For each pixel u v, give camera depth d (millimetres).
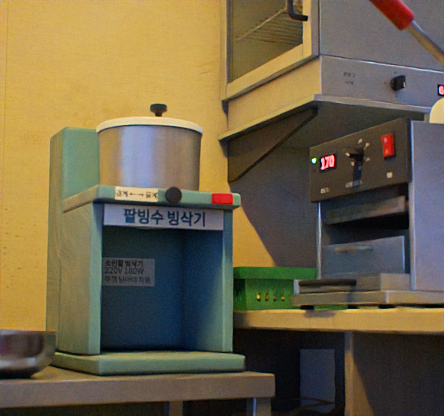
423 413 1341
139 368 1372
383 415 1311
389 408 1317
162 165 1464
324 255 1480
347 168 1411
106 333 1593
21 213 1728
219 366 1429
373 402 1306
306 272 1714
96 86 1818
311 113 1608
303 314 1403
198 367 1413
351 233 1529
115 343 1598
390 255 1312
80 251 1460
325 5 1597
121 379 1297
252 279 1674
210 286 1547
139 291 1627
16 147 1736
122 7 1859
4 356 1258
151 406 1800
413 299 1256
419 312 1139
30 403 1238
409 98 1656
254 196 1945
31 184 1741
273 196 1965
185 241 1659
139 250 1634
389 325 1196
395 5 1258
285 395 1903
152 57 1876
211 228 1499
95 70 1820
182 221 1478
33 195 1741
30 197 1738
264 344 1894
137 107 1851
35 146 1752
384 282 1252
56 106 1778
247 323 1578
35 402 1241
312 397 1855
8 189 1722
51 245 1636
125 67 1848
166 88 1883
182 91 1898
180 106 1892
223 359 1433
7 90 1740
